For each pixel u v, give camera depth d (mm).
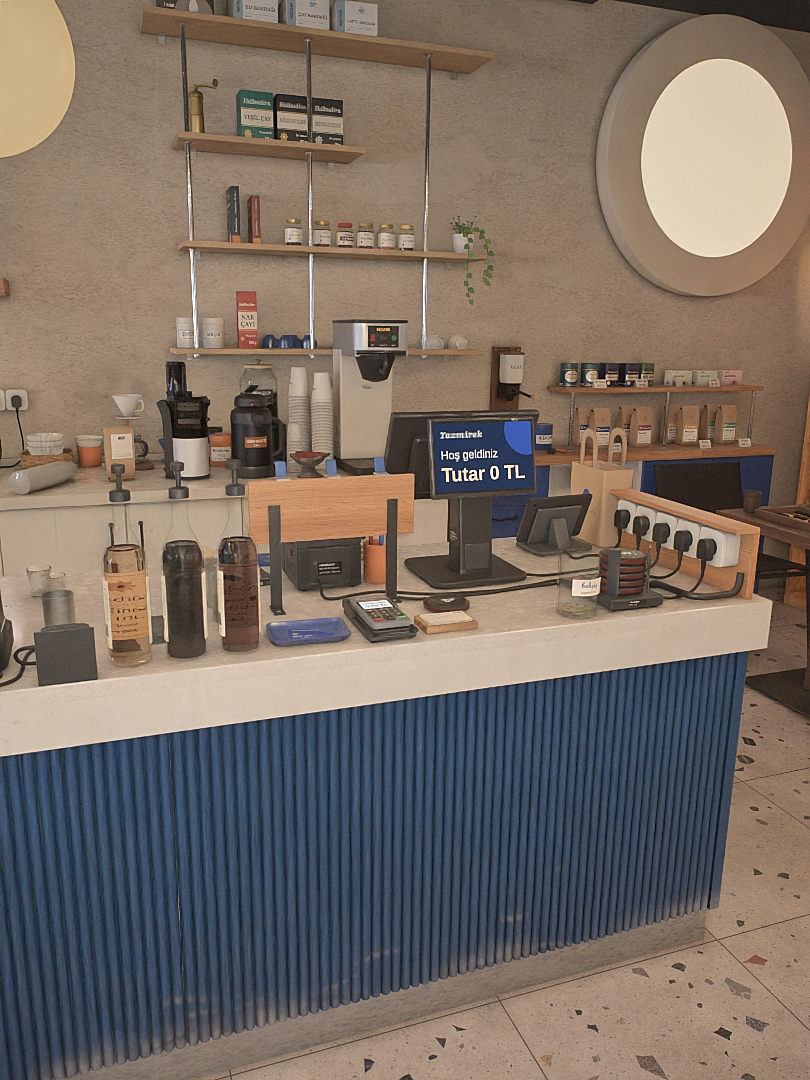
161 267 3507
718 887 2059
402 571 2037
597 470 2271
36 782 1442
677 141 4060
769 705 3443
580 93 3950
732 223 4268
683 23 3927
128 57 3294
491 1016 1863
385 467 1957
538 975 1951
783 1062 1756
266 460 3270
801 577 4724
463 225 3904
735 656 1917
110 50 3268
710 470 4178
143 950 1580
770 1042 1805
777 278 4563
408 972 1796
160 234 3477
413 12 3615
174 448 3196
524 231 4012
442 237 3883
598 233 4144
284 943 1676
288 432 3390
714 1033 1826
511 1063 1745
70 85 1451
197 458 3197
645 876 1971
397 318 3898
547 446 4149
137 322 3524
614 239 4154
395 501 1781
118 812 1496
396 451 1937
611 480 2245
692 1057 1765
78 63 3242
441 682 1612
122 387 3562
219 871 1589
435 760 1704
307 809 1627
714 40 3999
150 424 3634
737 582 1843
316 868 1663
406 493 1788
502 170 3907
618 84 3948
